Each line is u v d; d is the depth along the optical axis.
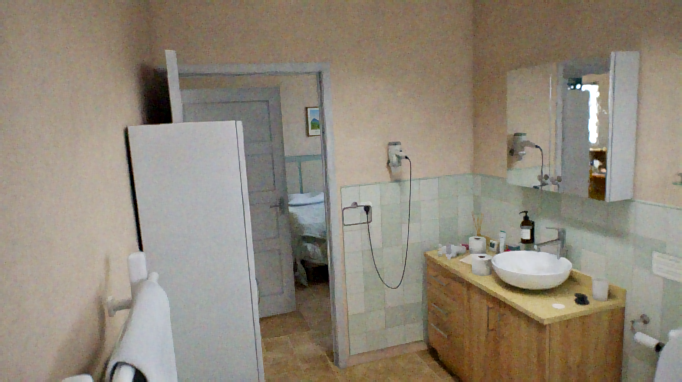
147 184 1.356
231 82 6.313
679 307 1.914
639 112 2.012
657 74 1.917
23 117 0.577
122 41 1.492
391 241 3.147
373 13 2.902
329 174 2.945
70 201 0.740
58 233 0.665
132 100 1.584
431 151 3.161
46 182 0.637
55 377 0.595
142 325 0.639
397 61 2.995
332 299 3.130
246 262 1.479
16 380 0.483
